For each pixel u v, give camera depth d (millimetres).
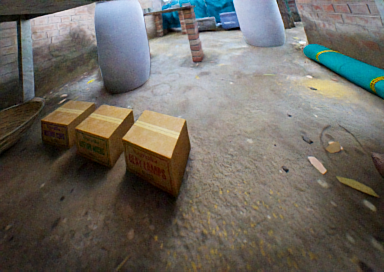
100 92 1148
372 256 282
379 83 628
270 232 331
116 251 340
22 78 1085
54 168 573
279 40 1521
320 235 316
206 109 762
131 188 462
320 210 351
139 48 1182
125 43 1115
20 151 686
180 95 927
